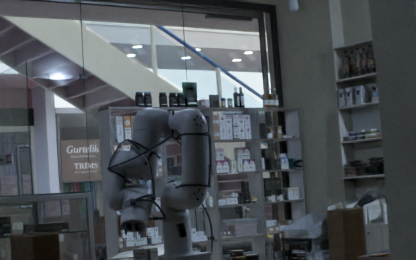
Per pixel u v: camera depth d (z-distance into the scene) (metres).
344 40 8.402
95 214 7.509
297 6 8.232
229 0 8.663
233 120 8.205
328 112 8.381
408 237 2.121
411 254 2.112
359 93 7.989
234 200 8.118
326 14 8.373
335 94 8.291
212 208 7.935
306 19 8.628
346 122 8.267
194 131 2.200
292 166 8.673
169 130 2.278
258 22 9.191
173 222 2.259
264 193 8.542
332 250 2.626
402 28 2.127
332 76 8.322
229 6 8.655
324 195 8.448
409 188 2.118
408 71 2.114
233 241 11.626
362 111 8.201
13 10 8.368
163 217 2.163
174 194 2.222
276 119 9.068
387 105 2.179
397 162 2.152
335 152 8.306
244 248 11.241
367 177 8.143
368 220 7.612
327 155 8.404
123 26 14.330
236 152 8.345
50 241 1.912
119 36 14.264
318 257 8.057
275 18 9.019
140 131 2.238
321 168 8.481
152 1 8.118
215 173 7.995
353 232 2.616
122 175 2.217
